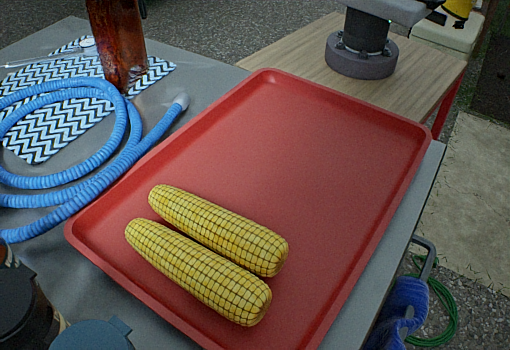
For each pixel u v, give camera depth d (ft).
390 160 1.687
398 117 1.788
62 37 2.523
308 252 1.356
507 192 5.536
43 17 9.766
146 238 1.241
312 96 1.985
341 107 1.922
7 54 2.373
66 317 1.170
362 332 1.160
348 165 1.661
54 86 2.005
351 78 2.777
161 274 1.284
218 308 1.106
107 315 1.183
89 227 1.394
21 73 2.178
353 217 1.465
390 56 2.734
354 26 2.634
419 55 3.071
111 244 1.361
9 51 2.401
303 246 1.373
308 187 1.569
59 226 1.420
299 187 1.568
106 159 1.648
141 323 1.170
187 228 1.312
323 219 1.458
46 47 2.425
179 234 1.276
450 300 4.273
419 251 4.813
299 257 1.341
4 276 0.827
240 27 9.124
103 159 1.628
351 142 1.765
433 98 2.635
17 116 1.821
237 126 1.830
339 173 1.626
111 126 1.839
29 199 1.435
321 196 1.537
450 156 6.075
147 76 2.132
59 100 1.953
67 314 1.177
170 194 1.370
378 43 2.683
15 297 0.792
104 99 1.954
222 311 1.101
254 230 1.233
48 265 1.300
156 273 1.286
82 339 0.737
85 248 1.262
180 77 2.143
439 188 5.580
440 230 5.044
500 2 11.269
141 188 1.547
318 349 1.124
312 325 1.158
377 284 1.278
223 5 10.085
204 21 9.358
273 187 1.567
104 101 1.966
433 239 4.942
